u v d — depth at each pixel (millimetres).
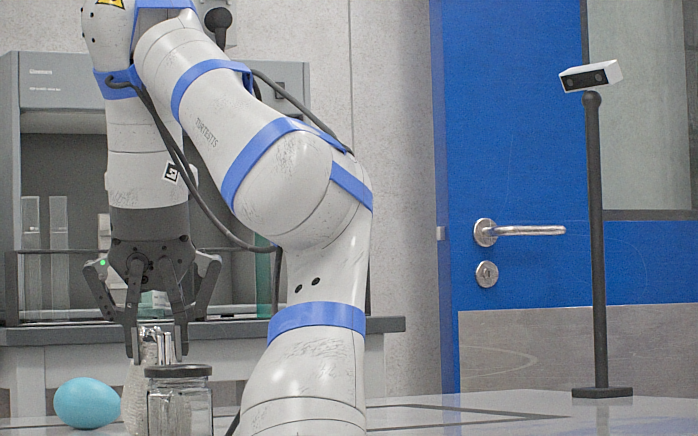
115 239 1526
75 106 2356
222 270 2779
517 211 2944
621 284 3041
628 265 3051
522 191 2952
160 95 1388
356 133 2997
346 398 1156
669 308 3088
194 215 2761
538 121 2975
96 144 2688
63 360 2184
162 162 1492
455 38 2905
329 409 1142
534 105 2973
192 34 1402
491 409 1966
